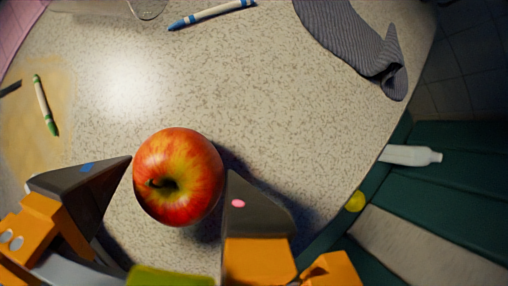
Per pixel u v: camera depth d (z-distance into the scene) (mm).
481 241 145
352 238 468
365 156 170
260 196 77
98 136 120
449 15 218
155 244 134
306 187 158
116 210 126
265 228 53
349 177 167
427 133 468
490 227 141
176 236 138
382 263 332
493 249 111
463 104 341
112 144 124
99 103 119
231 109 142
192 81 135
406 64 183
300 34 150
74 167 57
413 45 188
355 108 165
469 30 193
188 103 135
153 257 133
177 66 132
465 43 226
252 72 144
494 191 169
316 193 160
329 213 165
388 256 325
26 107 95
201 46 134
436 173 356
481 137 259
